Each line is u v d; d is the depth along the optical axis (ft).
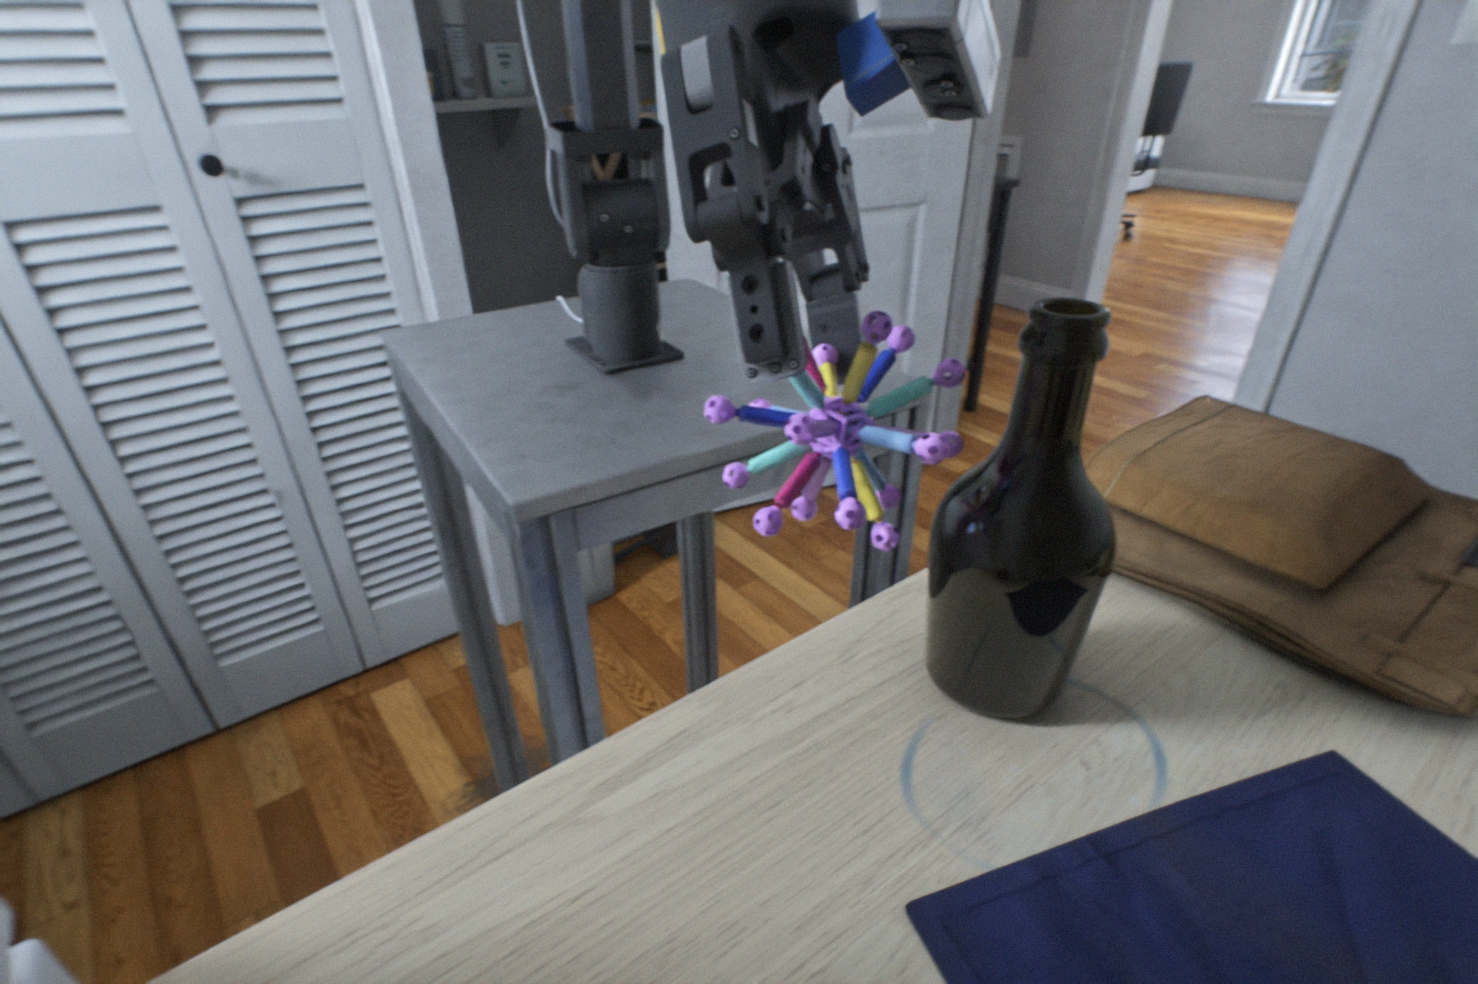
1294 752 1.137
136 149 3.701
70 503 4.123
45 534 4.153
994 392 9.815
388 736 5.115
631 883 0.979
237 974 0.891
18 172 3.497
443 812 4.604
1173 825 1.029
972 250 7.357
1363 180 4.646
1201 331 11.650
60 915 4.095
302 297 4.399
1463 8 4.092
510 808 1.077
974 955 0.889
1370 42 4.395
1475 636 1.240
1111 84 10.526
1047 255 12.070
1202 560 1.437
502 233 7.265
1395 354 4.800
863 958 0.894
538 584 1.783
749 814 1.062
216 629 4.887
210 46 3.723
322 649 5.328
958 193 6.744
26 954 0.916
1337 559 1.350
